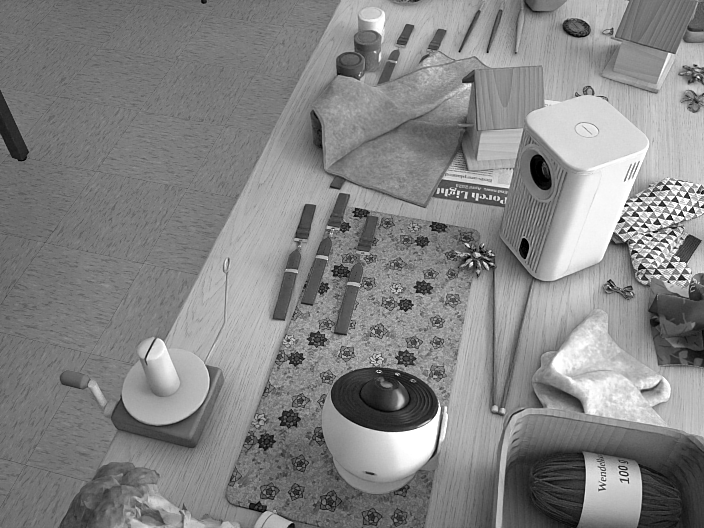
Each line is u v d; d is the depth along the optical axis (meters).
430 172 1.152
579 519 0.746
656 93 1.284
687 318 0.903
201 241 2.055
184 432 0.834
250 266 1.033
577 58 1.353
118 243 2.052
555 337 0.953
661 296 0.922
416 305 0.984
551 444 0.798
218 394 0.893
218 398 0.898
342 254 1.043
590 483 0.739
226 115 2.415
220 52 2.647
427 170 1.155
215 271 1.028
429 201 1.115
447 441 0.859
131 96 2.483
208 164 2.261
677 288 0.992
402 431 0.723
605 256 1.042
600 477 0.742
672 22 1.212
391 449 0.722
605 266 1.030
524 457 0.823
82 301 1.921
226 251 1.052
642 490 0.736
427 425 0.738
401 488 0.820
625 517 0.731
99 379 1.768
